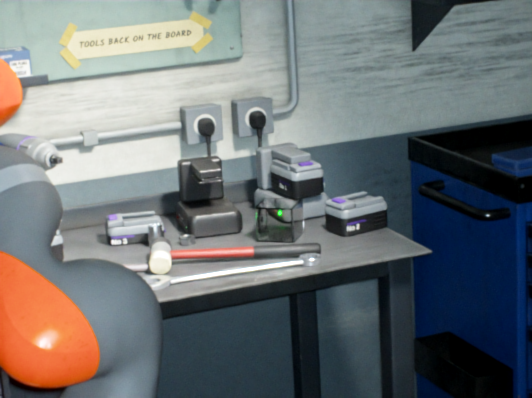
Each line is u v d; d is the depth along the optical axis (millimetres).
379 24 3247
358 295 3400
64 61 2962
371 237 2876
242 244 2876
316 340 3294
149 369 1945
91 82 3015
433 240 3275
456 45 3339
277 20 3146
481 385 3011
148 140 3097
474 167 3042
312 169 2980
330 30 3202
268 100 3136
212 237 2934
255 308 3299
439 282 3282
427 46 3309
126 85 3047
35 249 1905
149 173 3114
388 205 3370
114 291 1886
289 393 3392
